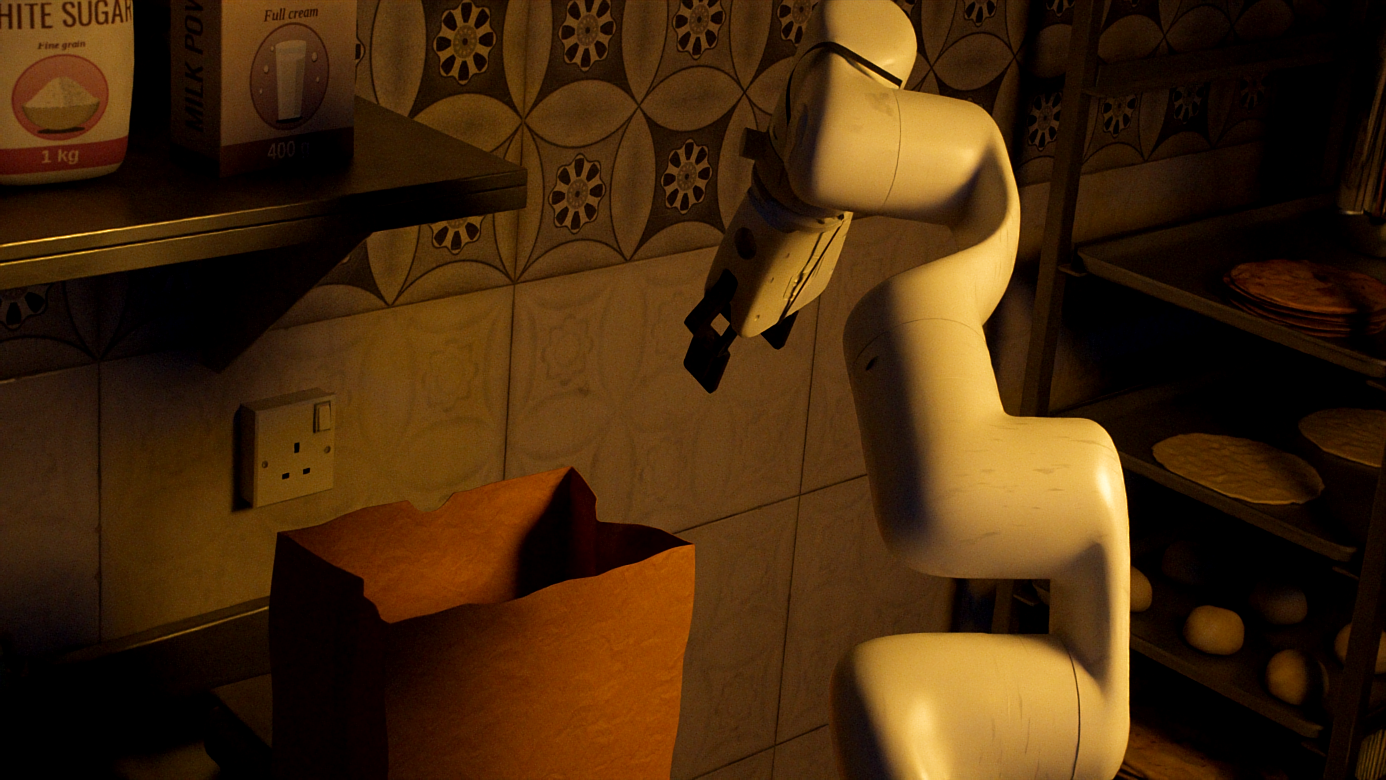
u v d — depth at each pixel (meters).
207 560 2.015
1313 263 2.531
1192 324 3.060
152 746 1.972
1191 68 2.628
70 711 1.916
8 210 1.543
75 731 1.925
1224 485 2.510
